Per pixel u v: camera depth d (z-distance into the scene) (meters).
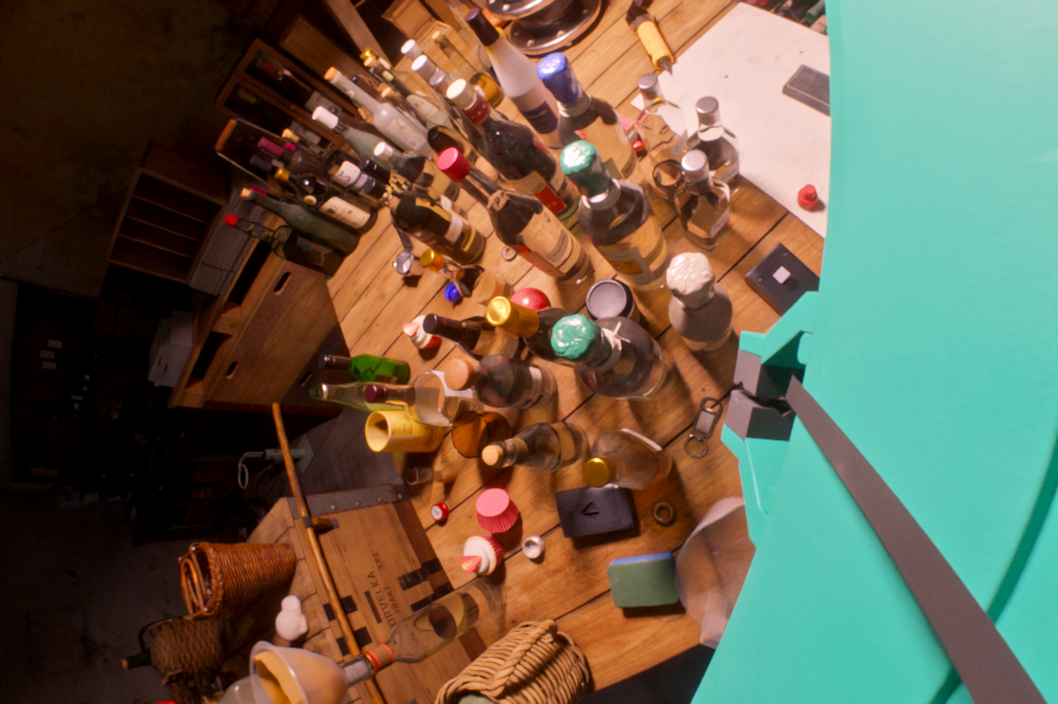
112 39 0.889
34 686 1.066
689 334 0.379
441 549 0.653
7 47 0.640
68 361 1.513
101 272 1.423
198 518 2.677
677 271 0.289
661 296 0.562
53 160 0.989
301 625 0.786
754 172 0.520
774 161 0.507
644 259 0.457
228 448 2.528
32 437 1.564
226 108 0.895
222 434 2.556
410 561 1.149
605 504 0.505
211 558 0.677
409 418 0.648
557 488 0.574
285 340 1.571
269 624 0.900
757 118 0.531
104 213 1.276
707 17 0.618
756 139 0.527
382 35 1.151
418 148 0.897
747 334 0.091
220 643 1.013
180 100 1.214
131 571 2.115
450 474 0.659
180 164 0.933
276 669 0.253
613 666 0.462
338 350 1.831
